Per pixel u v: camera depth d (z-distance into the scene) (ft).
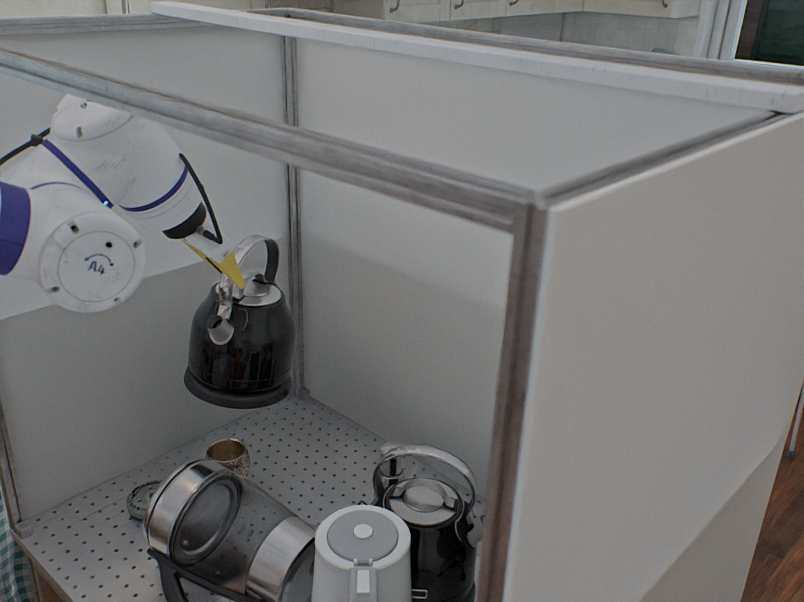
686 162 1.517
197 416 4.835
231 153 4.406
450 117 3.813
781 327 2.492
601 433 1.638
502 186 1.326
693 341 1.894
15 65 2.455
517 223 1.273
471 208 1.336
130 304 4.229
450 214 1.368
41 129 3.597
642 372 1.704
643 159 1.519
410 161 1.456
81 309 2.425
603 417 1.618
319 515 4.276
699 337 1.918
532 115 3.489
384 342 4.658
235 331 3.725
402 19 10.793
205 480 3.715
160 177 2.957
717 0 13.723
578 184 1.355
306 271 4.988
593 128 3.302
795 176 2.079
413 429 4.708
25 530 4.048
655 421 1.872
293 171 4.699
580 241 1.295
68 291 2.372
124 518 4.212
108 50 3.711
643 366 1.697
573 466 1.580
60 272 2.337
